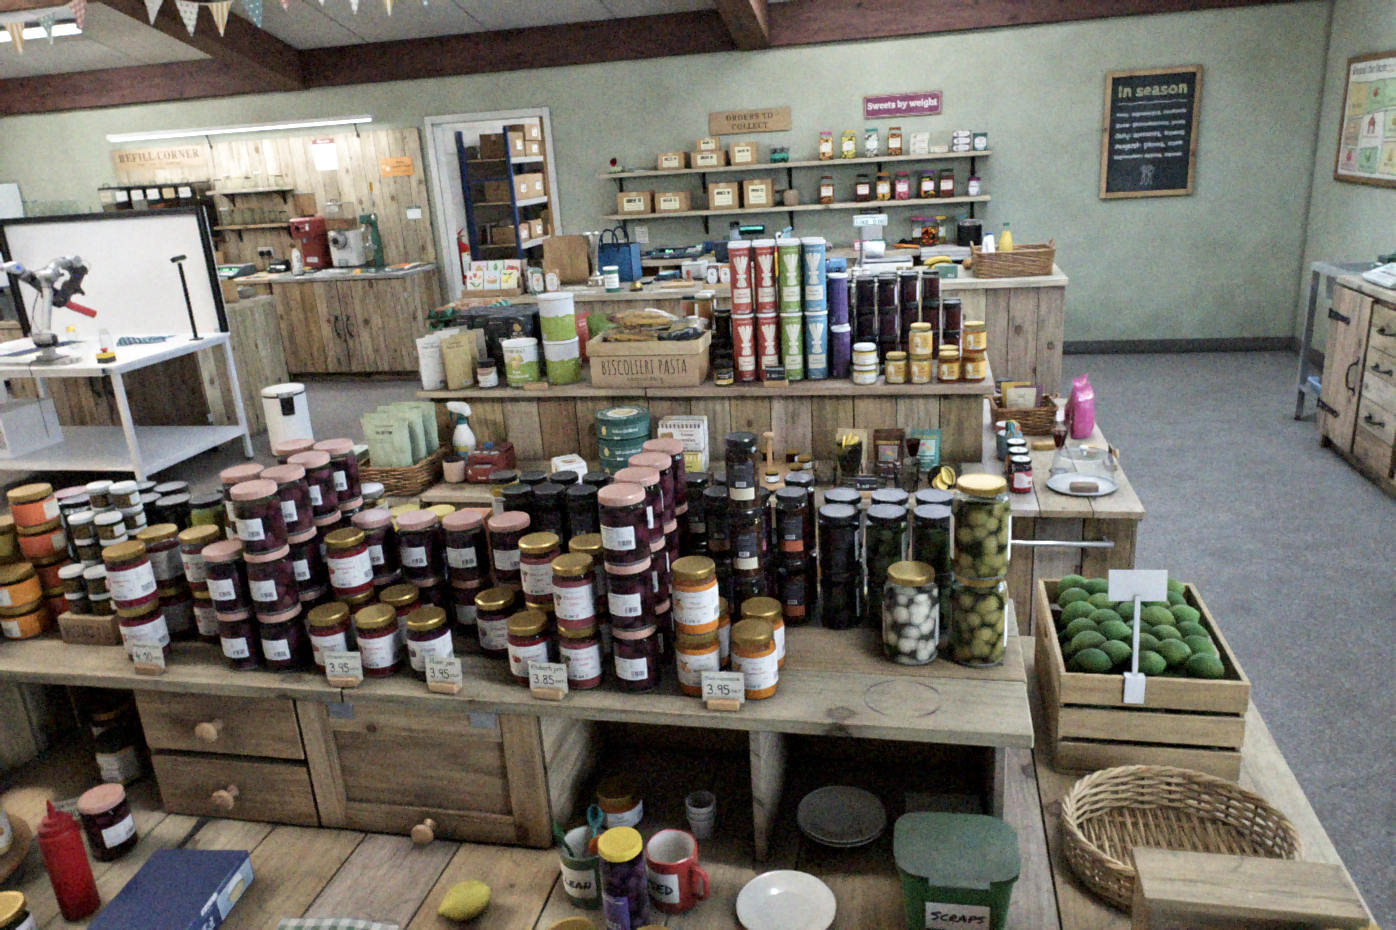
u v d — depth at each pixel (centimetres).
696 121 783.1
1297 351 729.1
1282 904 116.3
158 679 172.7
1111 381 688.4
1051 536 312.0
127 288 624.1
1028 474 311.9
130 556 172.8
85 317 637.7
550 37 780.1
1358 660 325.5
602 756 192.7
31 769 201.6
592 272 637.1
